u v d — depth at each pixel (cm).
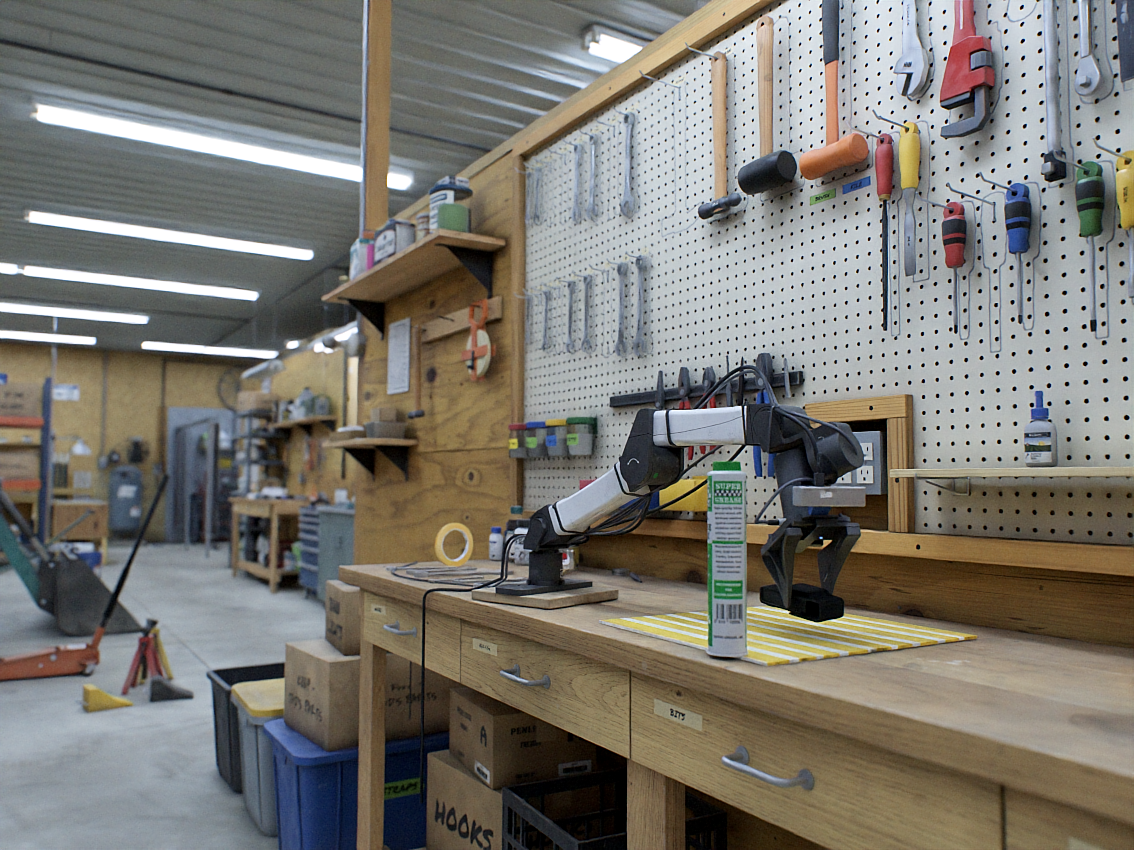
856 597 157.4
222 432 1636.0
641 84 211.0
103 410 1542.4
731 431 132.1
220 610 770.0
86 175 671.9
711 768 110.5
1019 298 126.9
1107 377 118.8
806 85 166.4
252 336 1409.0
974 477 134.7
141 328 1345.2
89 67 495.8
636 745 123.6
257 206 745.8
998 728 79.0
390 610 204.0
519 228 256.0
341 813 243.4
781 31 172.4
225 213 759.3
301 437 1041.2
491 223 284.2
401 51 475.8
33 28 449.7
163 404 1593.0
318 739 246.3
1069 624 125.8
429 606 178.2
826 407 157.2
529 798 195.7
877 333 150.8
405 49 473.3
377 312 362.9
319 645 266.8
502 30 452.7
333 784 242.0
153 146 612.9
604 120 223.9
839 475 121.9
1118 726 79.9
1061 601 126.8
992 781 79.2
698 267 191.0
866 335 152.7
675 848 122.8
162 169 658.1
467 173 299.6
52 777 335.7
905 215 143.3
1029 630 130.6
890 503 145.1
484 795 199.8
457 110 547.1
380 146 391.4
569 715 138.4
